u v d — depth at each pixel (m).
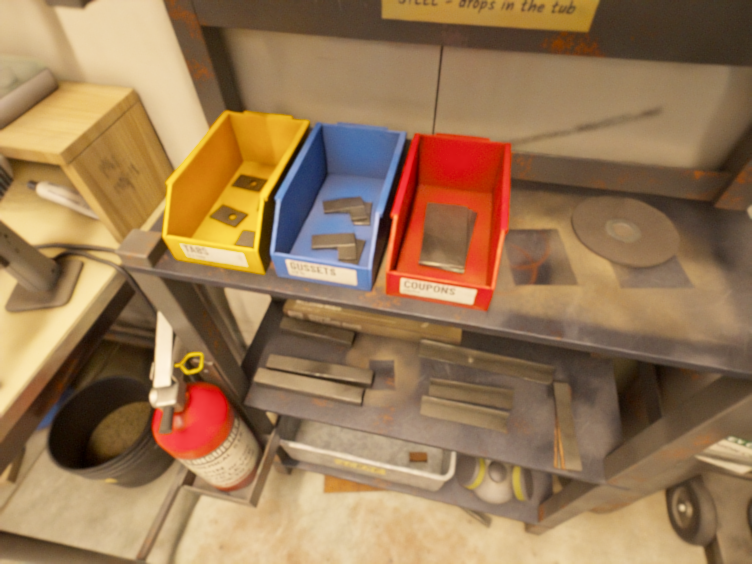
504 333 0.418
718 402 0.456
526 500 0.957
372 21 0.439
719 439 0.491
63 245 0.646
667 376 0.699
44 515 1.110
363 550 1.050
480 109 0.540
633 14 0.389
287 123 0.520
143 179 0.667
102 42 0.583
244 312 1.085
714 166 0.535
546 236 0.493
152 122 0.670
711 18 0.381
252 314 1.084
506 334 0.419
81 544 1.069
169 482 1.153
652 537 1.064
